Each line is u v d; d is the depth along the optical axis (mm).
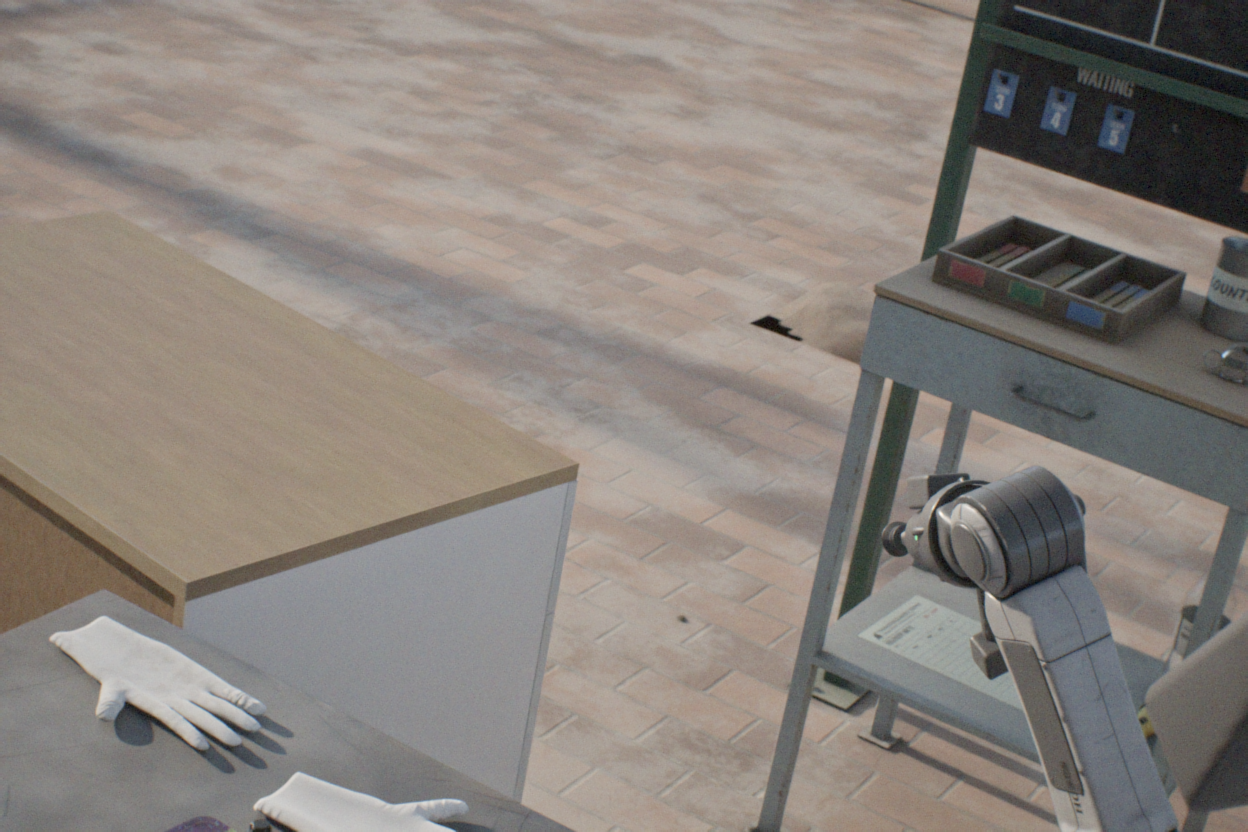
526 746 2794
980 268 3158
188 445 2510
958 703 3318
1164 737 894
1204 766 874
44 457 2421
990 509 1320
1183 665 885
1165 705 893
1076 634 1327
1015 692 3378
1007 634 1355
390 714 2555
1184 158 3395
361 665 2480
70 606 2155
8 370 2617
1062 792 1364
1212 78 3339
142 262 3015
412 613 2513
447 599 2552
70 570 2381
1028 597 1327
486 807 1955
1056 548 1324
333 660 2439
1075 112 3472
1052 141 3506
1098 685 1331
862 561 3907
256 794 1914
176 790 1899
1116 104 3432
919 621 3546
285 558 2315
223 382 2689
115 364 2685
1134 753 1337
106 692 1997
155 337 2782
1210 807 887
